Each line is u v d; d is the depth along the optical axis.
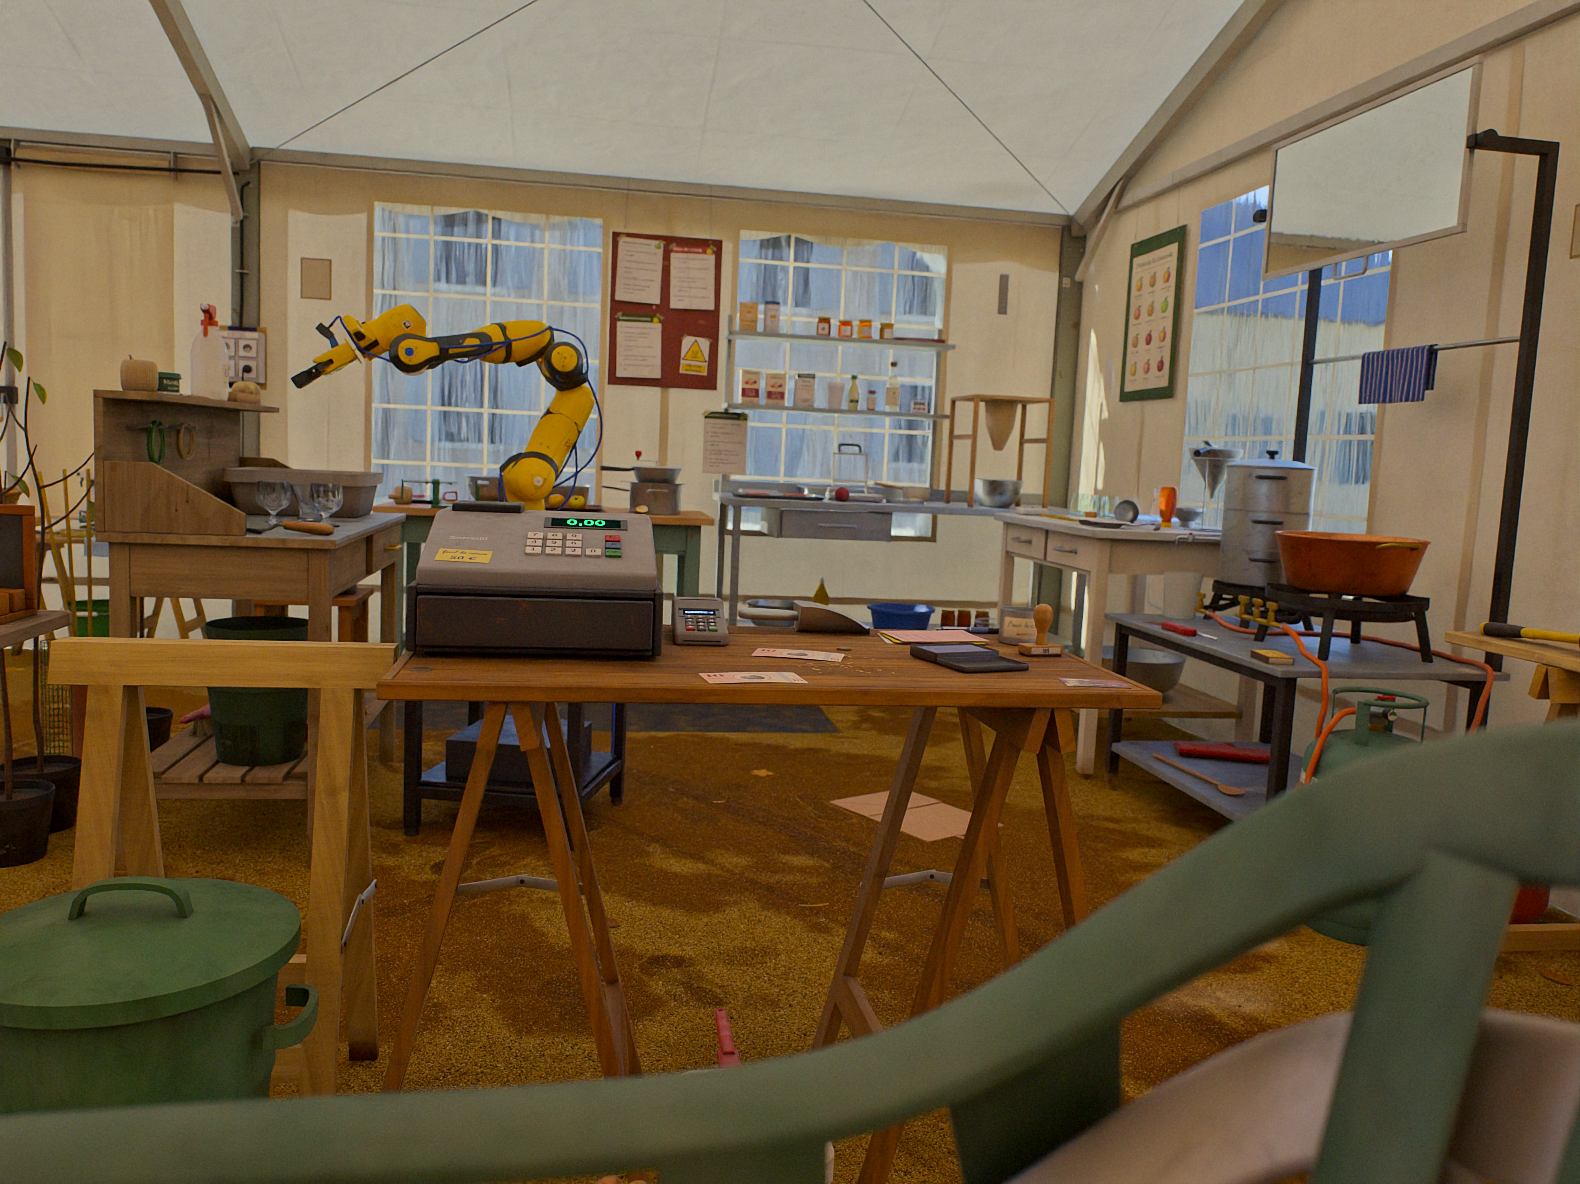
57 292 5.312
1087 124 5.232
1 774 2.988
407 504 5.071
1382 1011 0.342
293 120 5.178
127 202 5.319
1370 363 3.547
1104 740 4.645
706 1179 0.382
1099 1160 0.422
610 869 2.971
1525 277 3.178
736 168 5.555
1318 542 3.123
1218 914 0.390
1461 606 3.377
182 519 2.719
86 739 1.650
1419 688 3.545
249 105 5.072
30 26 4.539
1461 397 3.403
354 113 5.118
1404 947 0.340
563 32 4.584
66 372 5.355
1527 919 2.753
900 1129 1.627
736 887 2.889
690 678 1.501
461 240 5.578
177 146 5.289
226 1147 0.371
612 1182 1.347
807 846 3.218
